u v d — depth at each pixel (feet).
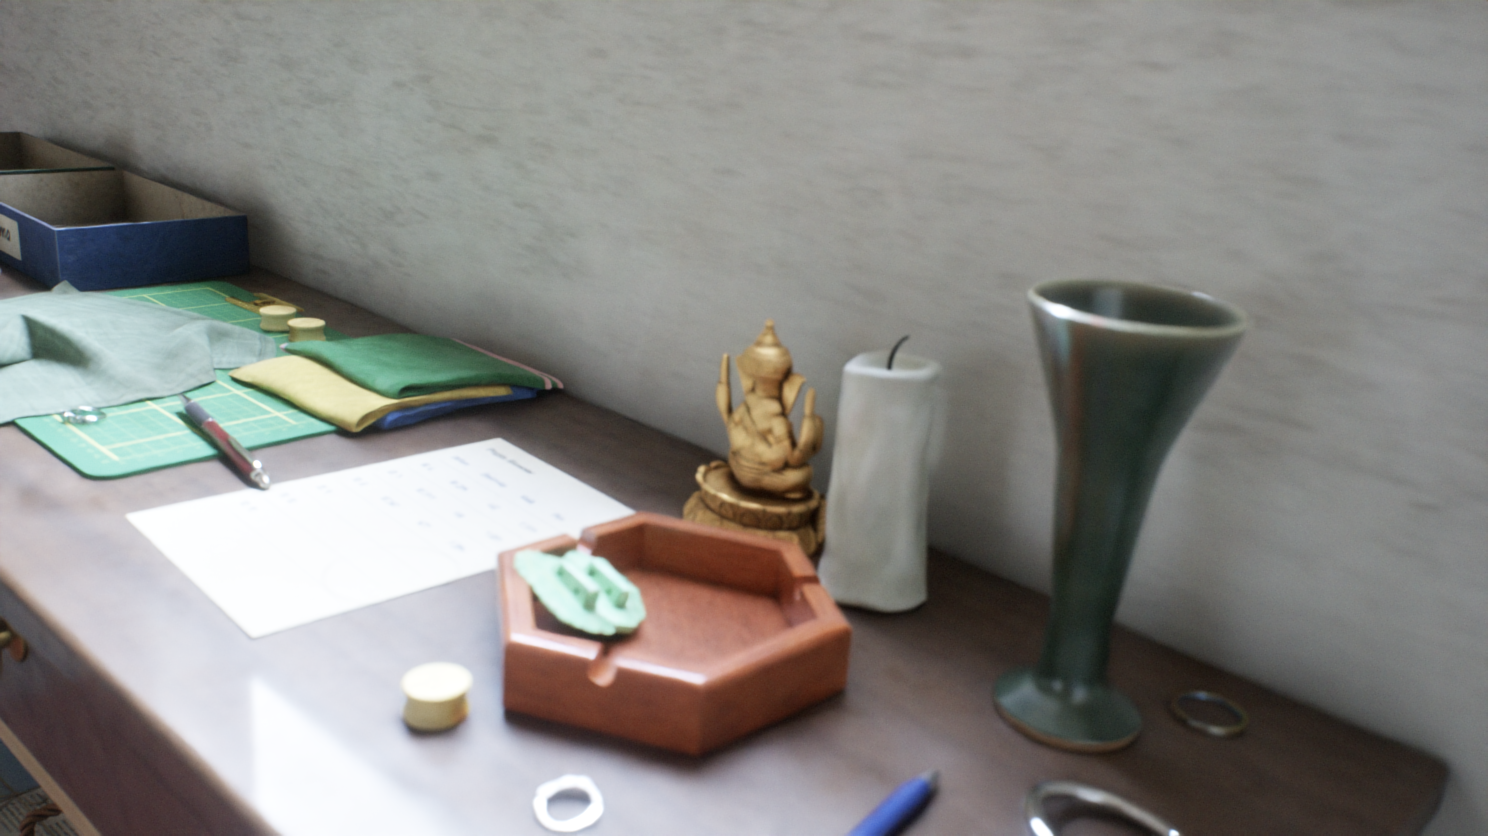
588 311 2.760
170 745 1.528
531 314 2.902
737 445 2.164
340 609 1.836
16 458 2.269
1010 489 2.095
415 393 2.563
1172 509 1.908
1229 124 1.748
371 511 2.162
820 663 1.677
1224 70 1.740
